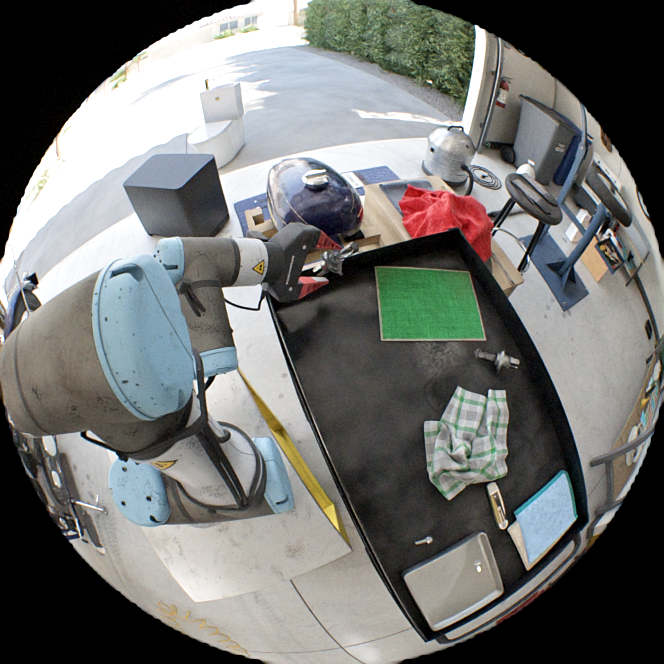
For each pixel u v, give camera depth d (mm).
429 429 464
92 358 87
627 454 847
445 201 972
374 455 458
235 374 522
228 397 504
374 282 597
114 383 91
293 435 1225
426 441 461
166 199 1294
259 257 376
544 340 1424
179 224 1460
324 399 498
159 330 115
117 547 858
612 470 844
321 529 409
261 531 403
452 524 398
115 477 245
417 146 2211
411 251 620
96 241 1754
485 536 357
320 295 583
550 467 426
